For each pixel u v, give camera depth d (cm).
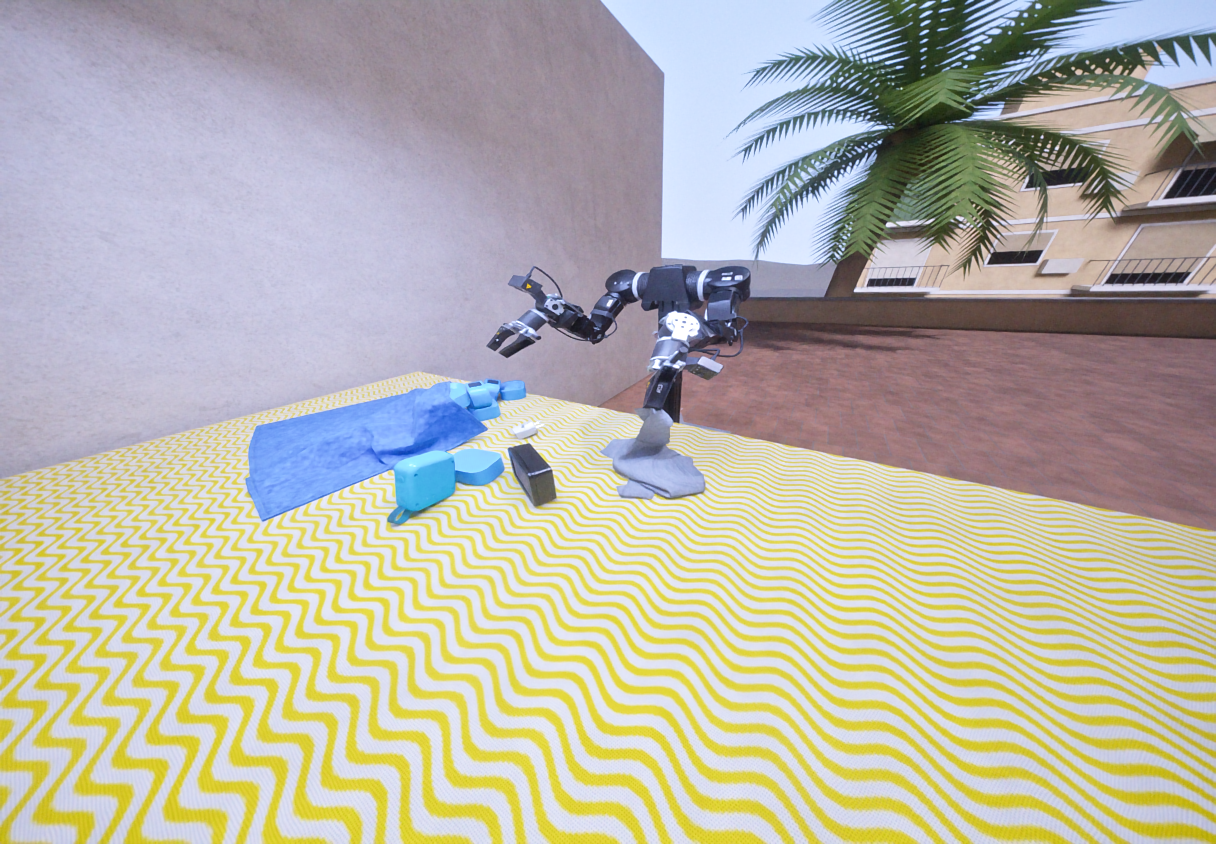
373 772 22.6
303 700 26.7
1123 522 41.0
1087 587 33.2
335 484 54.6
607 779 21.9
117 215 67.3
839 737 23.4
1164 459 160.0
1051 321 428.7
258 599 35.4
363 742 24.1
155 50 66.8
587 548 40.3
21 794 22.2
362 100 95.5
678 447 62.4
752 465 55.8
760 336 477.1
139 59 65.5
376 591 35.8
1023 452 170.3
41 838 20.4
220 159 76.6
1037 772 21.5
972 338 415.6
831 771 21.9
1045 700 24.9
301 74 84.3
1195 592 32.3
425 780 22.2
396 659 29.3
